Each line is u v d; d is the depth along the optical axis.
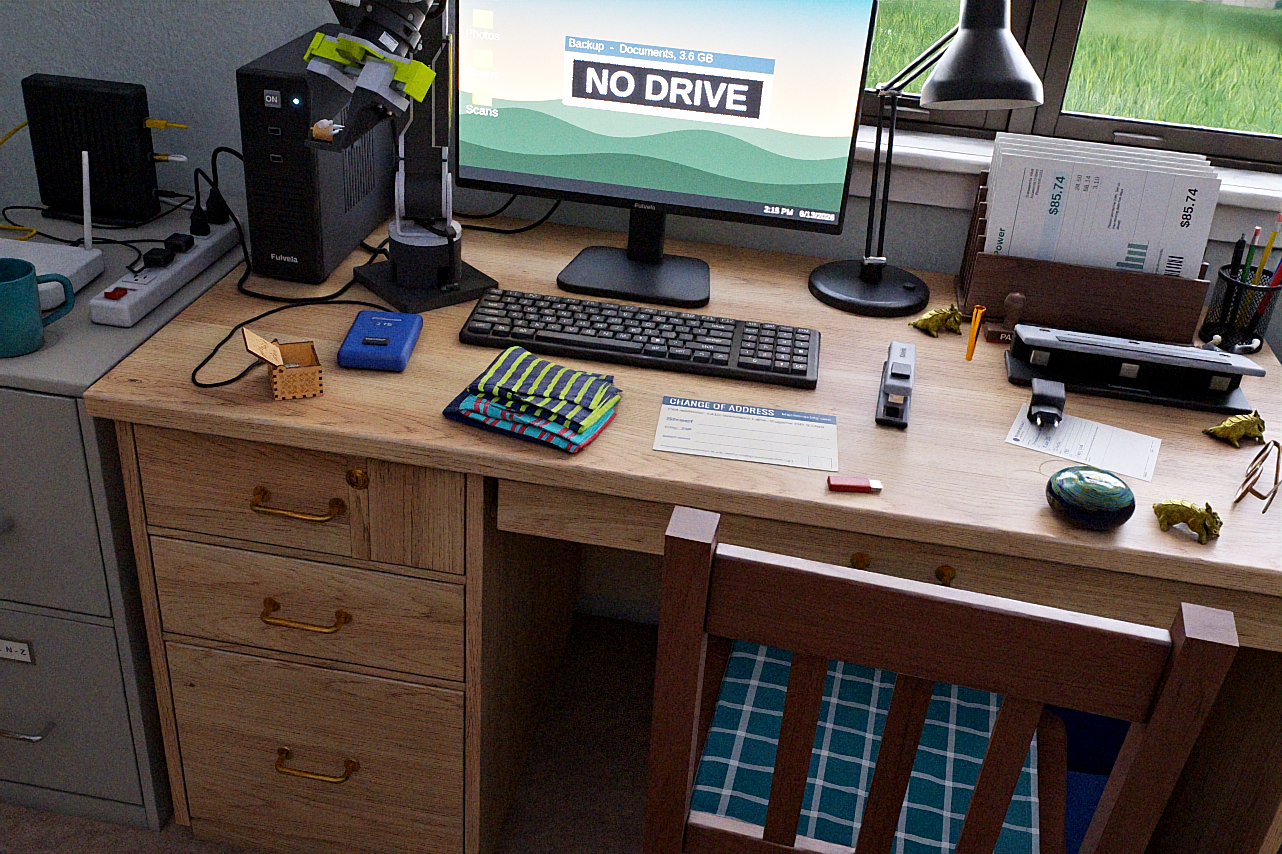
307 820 1.680
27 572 1.588
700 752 1.373
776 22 1.572
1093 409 1.511
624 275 1.736
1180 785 1.720
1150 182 1.629
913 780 1.342
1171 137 1.831
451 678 1.517
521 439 1.349
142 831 1.786
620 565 2.185
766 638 0.947
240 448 1.405
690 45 1.603
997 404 1.504
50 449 1.487
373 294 1.648
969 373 1.573
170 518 1.470
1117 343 1.536
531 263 1.780
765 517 1.300
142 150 1.815
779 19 1.570
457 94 1.686
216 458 1.417
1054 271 1.661
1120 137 1.823
